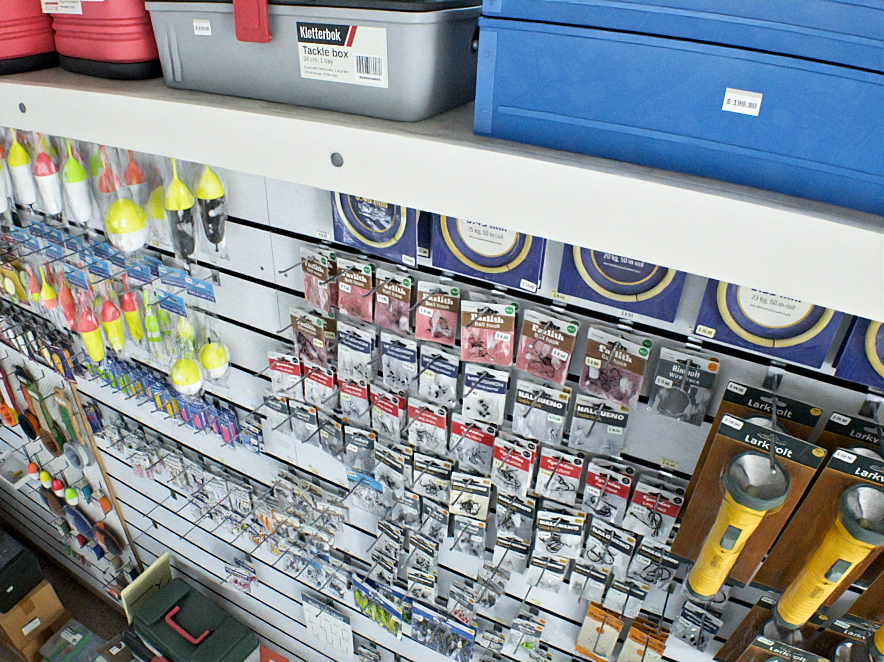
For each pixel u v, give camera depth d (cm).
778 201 40.6
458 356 95.8
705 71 40.4
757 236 40.6
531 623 115.2
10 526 288.0
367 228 89.2
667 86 42.0
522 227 48.6
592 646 111.5
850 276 38.8
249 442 132.1
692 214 42.1
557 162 45.2
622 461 92.1
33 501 242.2
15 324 158.0
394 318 96.6
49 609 228.6
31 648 222.8
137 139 64.5
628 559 94.9
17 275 149.3
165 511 177.3
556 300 84.7
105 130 66.4
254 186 100.7
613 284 78.6
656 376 80.1
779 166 41.0
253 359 122.1
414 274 93.9
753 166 41.8
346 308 100.6
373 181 53.1
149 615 167.2
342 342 102.5
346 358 103.8
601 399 86.3
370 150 51.8
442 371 96.6
